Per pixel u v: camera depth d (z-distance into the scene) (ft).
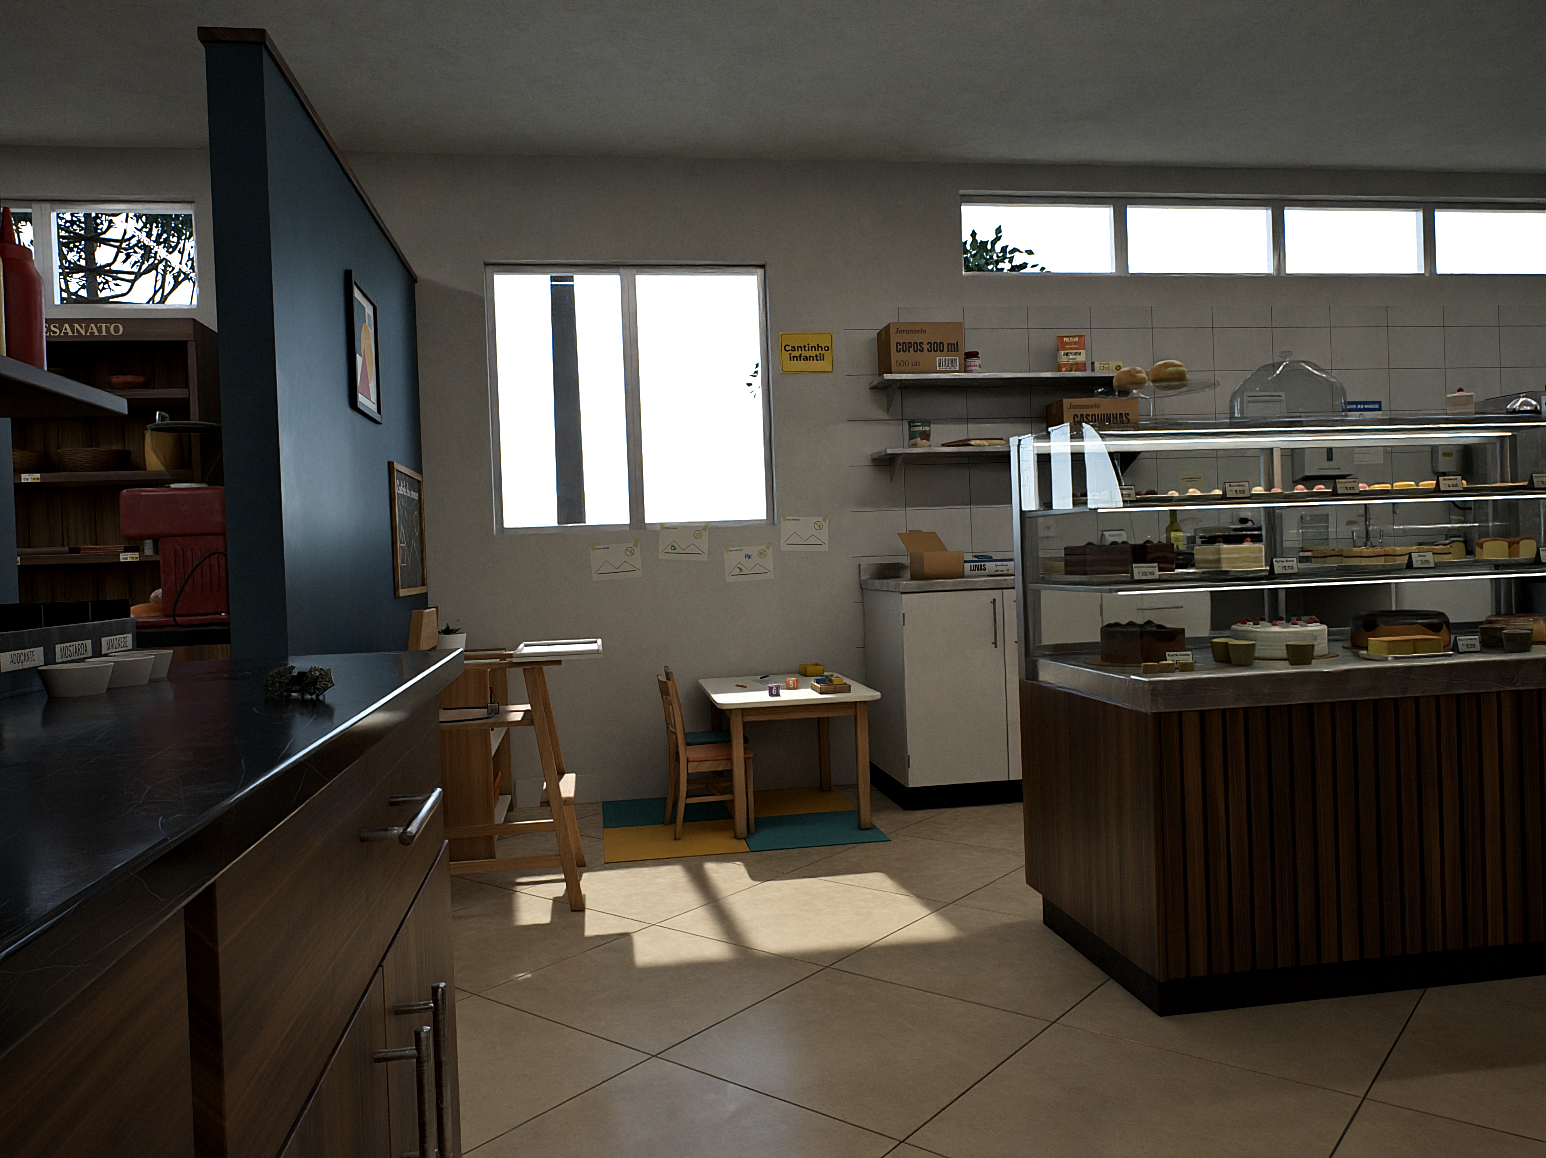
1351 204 17.938
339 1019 2.512
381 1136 2.913
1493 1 12.202
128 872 1.236
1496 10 12.416
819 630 16.372
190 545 9.172
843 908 10.698
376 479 12.111
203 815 1.490
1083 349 16.518
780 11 11.826
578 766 15.840
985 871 11.748
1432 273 18.173
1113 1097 6.847
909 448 15.646
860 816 13.643
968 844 12.849
